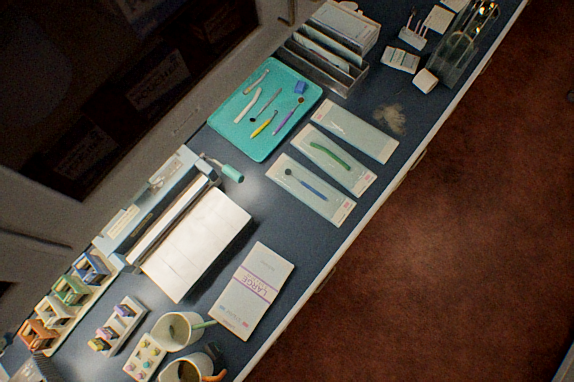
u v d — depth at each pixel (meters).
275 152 1.049
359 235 1.817
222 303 0.910
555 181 1.841
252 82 1.126
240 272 0.930
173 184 0.910
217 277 0.945
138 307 0.900
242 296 0.913
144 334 0.891
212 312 0.904
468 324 1.648
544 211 1.793
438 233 1.795
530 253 1.730
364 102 1.084
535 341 1.595
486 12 1.100
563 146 1.902
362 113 1.073
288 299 0.916
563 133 1.928
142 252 0.887
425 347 1.630
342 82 1.097
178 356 0.887
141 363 0.868
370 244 1.799
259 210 0.996
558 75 2.054
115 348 0.871
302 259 0.946
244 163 1.044
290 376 1.628
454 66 1.110
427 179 1.889
